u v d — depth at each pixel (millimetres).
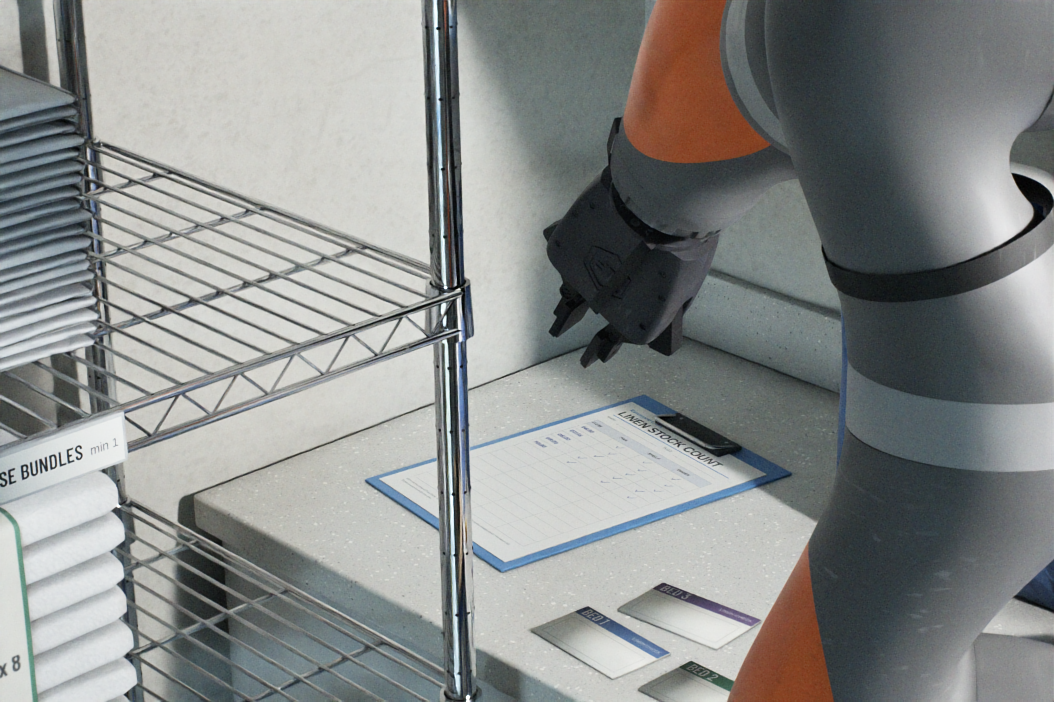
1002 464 1178
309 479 2398
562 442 2454
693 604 2151
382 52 2409
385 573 2219
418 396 2569
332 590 2239
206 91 2281
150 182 2267
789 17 1142
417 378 2561
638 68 1560
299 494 2369
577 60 2590
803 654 1241
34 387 1660
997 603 1214
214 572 2448
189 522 2409
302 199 2392
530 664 2067
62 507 1753
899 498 1202
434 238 1796
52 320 1699
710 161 1545
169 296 2317
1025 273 1161
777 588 2179
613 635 2104
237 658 2456
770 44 1165
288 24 2323
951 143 1134
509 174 2569
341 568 2230
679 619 2127
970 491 1184
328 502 2352
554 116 2590
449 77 1748
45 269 1676
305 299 2430
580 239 1713
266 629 2400
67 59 2103
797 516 2305
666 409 2523
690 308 2682
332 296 1799
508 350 2640
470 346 2600
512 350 2644
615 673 2046
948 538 1193
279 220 1949
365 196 2445
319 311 1773
